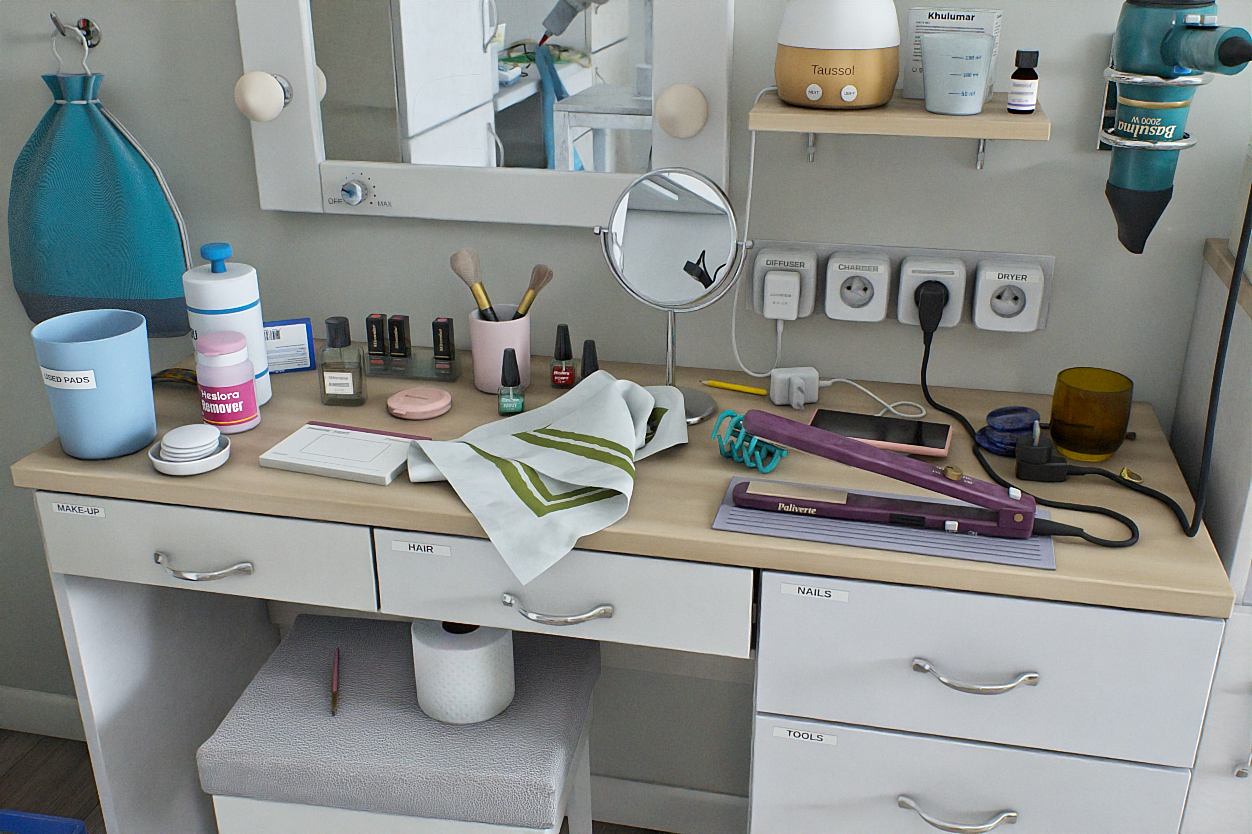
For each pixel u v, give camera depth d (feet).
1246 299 3.917
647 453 4.268
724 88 4.581
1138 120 4.017
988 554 3.659
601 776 6.124
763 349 5.076
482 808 4.254
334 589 4.174
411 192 5.019
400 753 4.353
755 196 4.835
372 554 4.091
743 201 4.853
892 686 3.838
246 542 4.179
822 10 3.964
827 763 4.006
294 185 5.123
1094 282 4.677
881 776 3.979
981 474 4.190
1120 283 4.657
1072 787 3.837
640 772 6.082
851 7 3.945
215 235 5.433
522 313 4.807
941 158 4.623
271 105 4.796
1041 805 3.888
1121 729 3.720
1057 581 3.566
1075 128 4.478
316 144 5.037
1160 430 4.533
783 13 4.546
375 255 5.299
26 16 5.222
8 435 6.132
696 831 6.099
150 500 4.187
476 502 3.977
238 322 4.583
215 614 5.579
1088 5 4.312
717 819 6.040
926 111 4.071
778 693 3.942
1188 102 3.988
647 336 5.167
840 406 4.752
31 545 6.383
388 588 4.122
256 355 4.683
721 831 6.064
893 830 4.053
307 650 4.950
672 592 3.882
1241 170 4.411
